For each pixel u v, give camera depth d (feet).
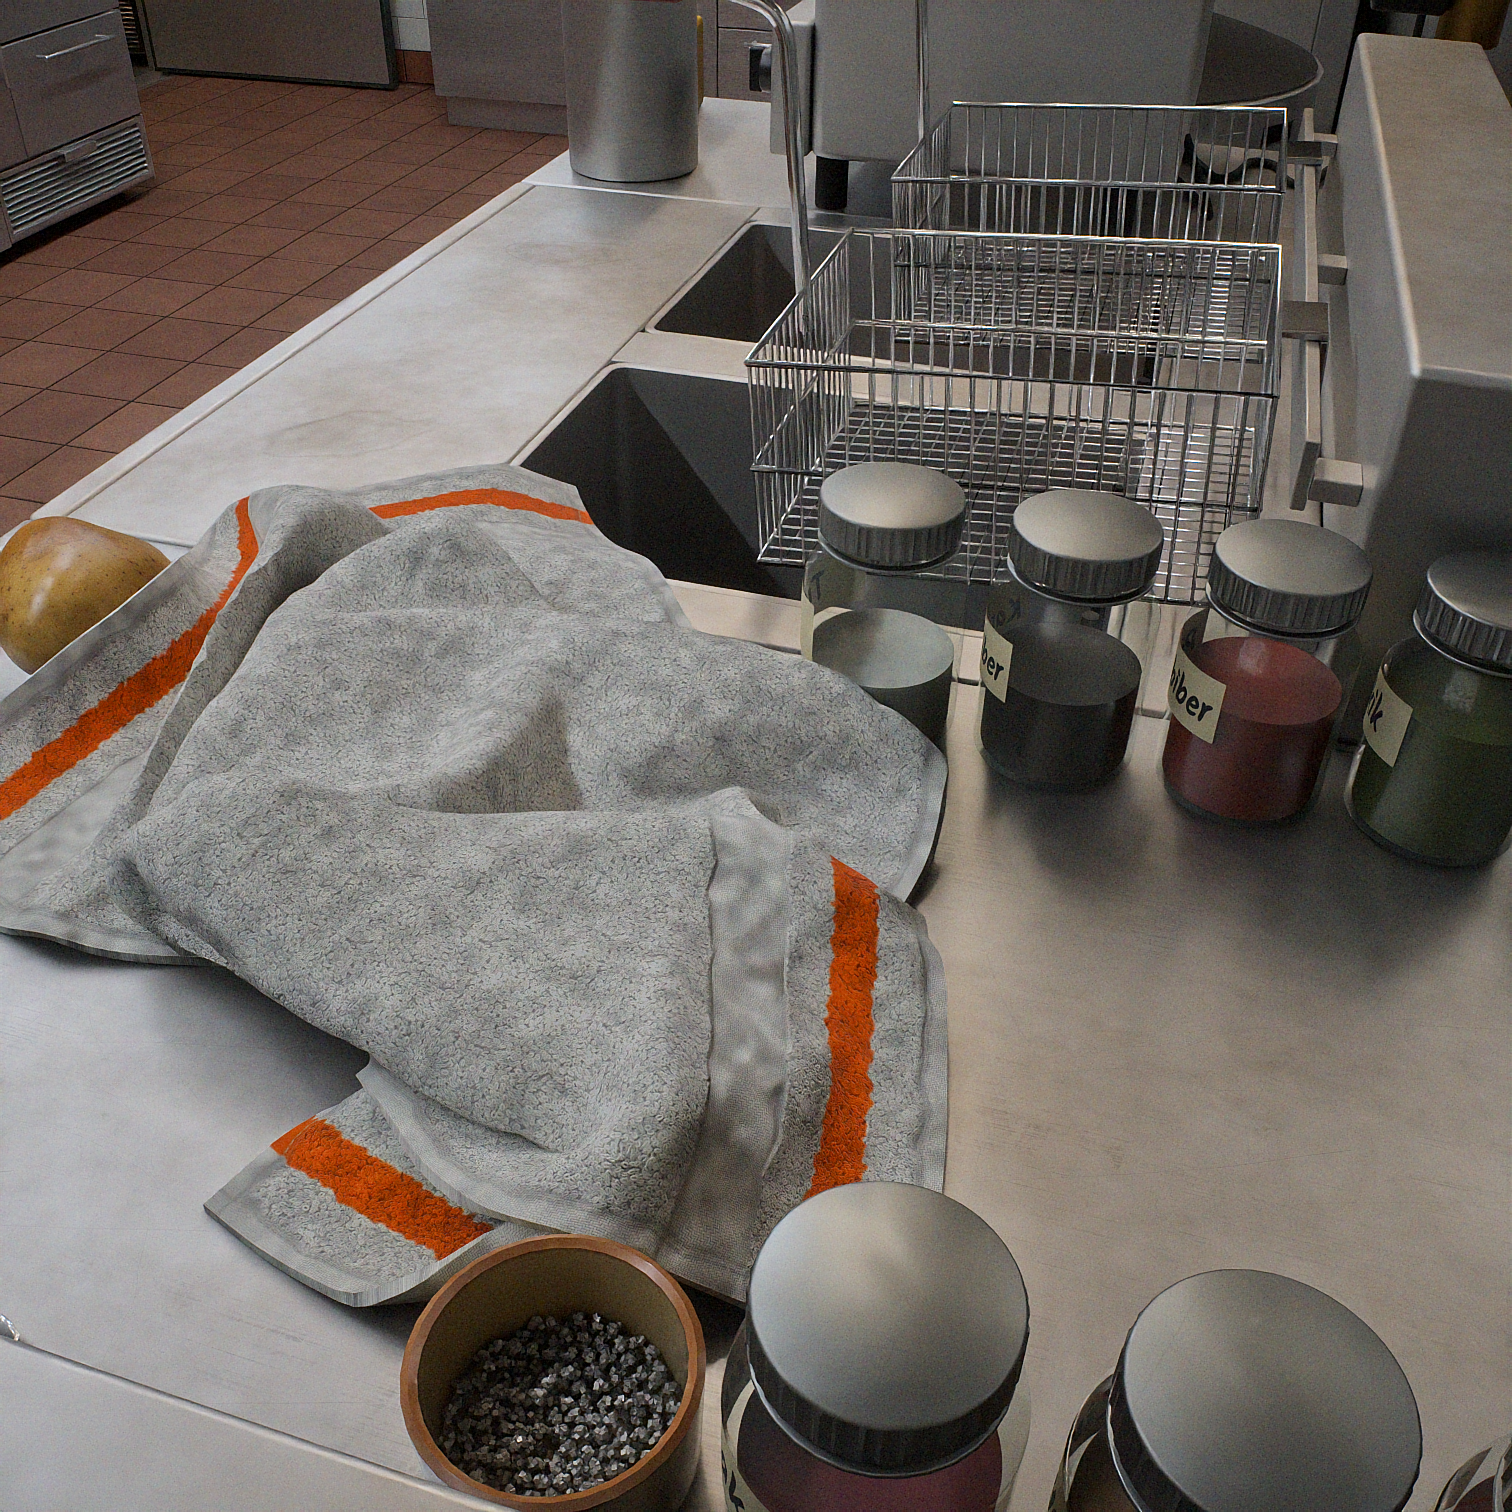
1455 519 1.731
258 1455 0.842
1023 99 3.373
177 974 1.595
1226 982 1.604
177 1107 1.451
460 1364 1.186
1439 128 2.493
